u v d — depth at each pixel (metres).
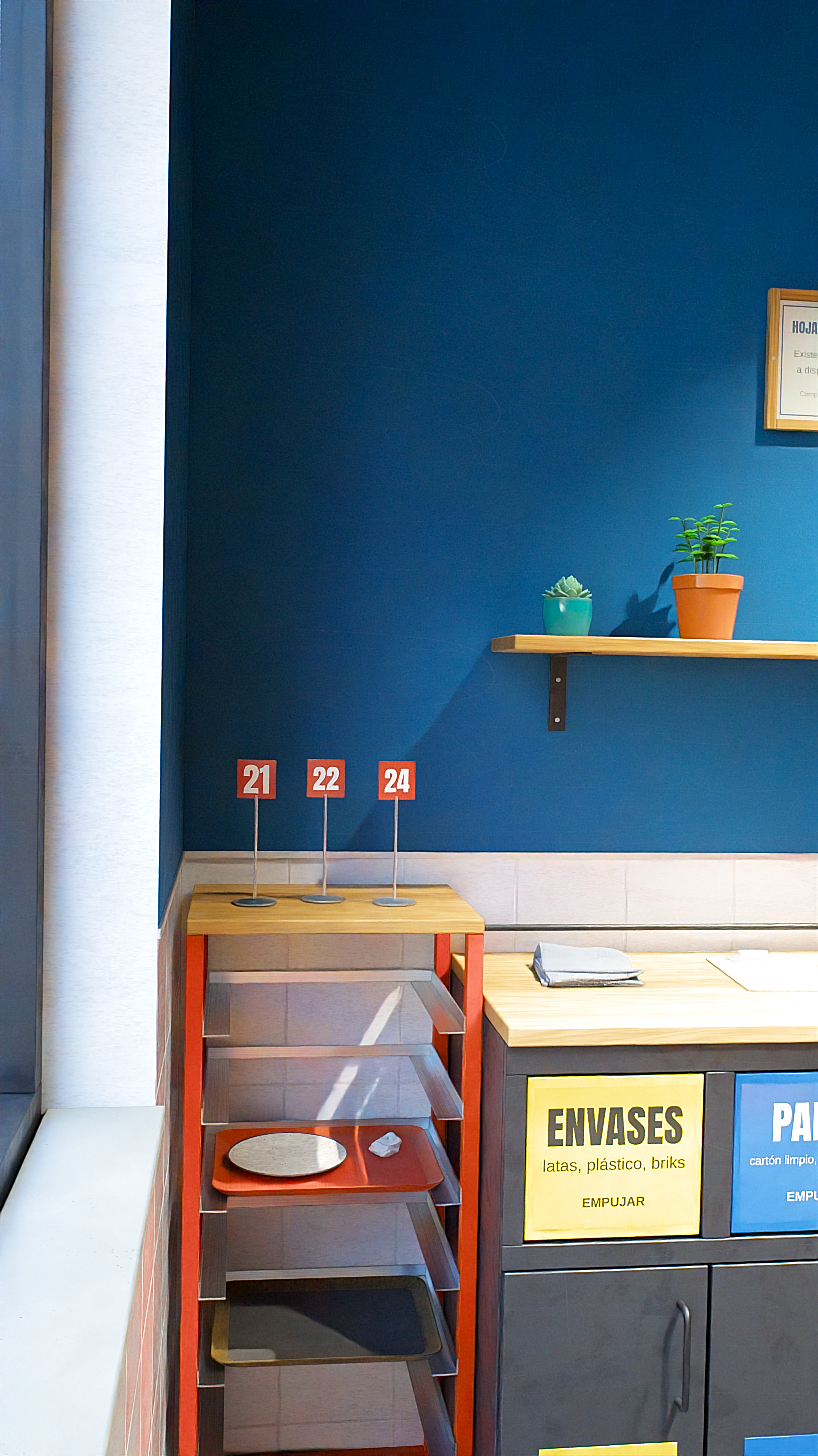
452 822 2.283
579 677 2.303
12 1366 0.952
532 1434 1.831
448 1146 2.277
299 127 2.208
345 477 2.239
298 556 2.233
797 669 2.353
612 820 2.320
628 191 2.283
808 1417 1.882
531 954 2.283
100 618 1.511
